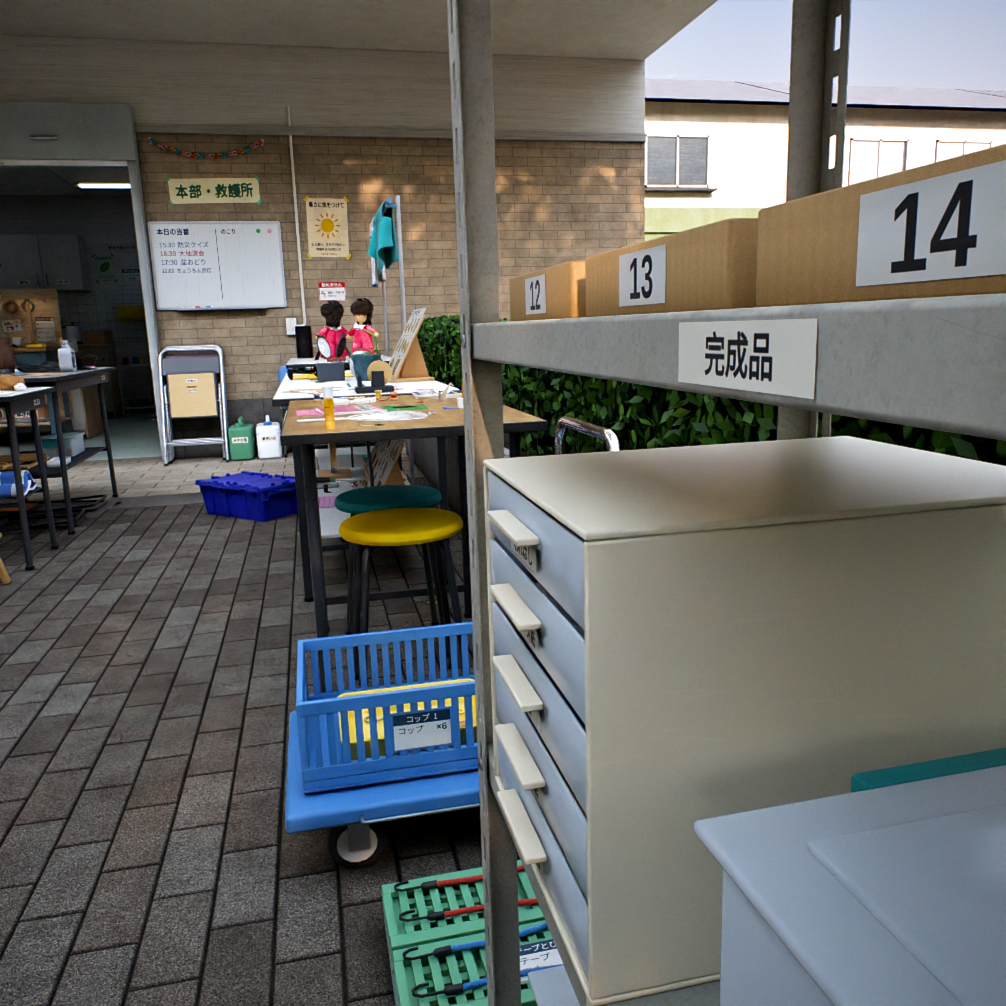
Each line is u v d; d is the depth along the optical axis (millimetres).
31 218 9504
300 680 1446
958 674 513
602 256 467
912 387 197
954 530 492
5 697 2181
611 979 499
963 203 211
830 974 294
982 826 368
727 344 281
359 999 1163
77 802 1680
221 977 1207
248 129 6032
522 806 637
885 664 500
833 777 507
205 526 4073
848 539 477
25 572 3360
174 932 1301
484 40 704
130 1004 1163
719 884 503
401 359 3287
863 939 310
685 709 475
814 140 786
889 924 312
